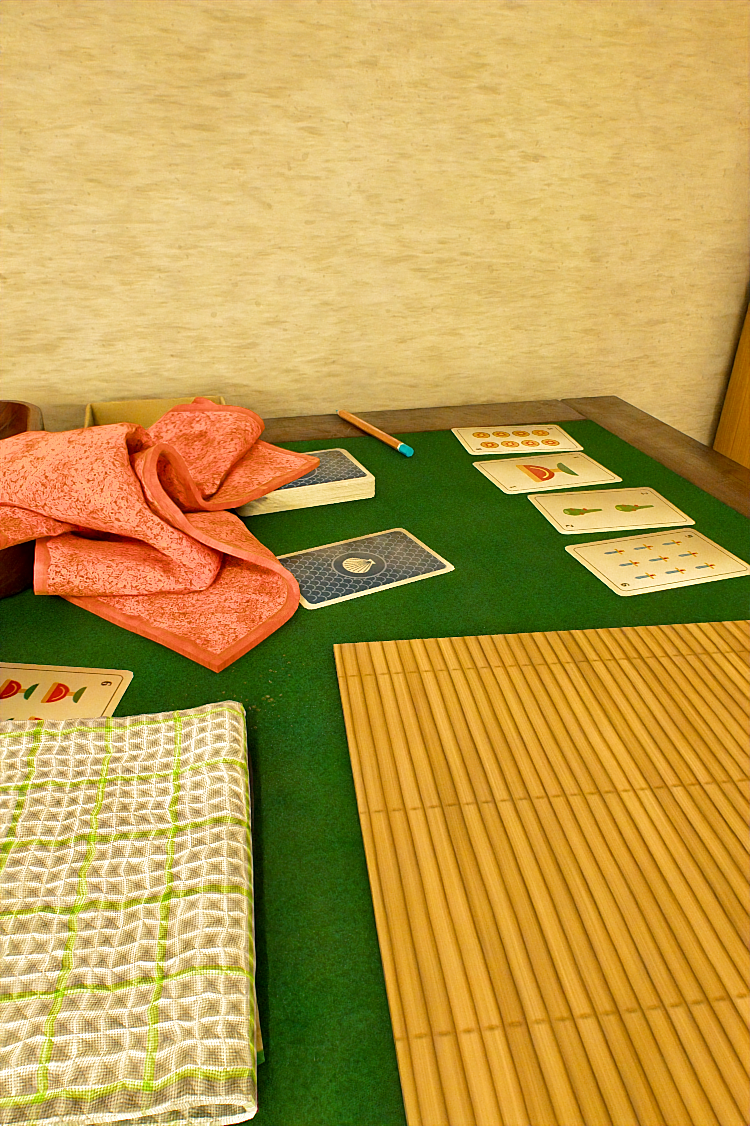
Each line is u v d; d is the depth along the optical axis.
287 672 0.359
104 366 0.640
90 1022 0.198
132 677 0.352
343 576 0.436
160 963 0.211
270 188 0.611
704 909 0.248
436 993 0.222
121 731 0.290
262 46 0.565
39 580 0.381
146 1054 0.191
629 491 0.551
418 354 0.709
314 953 0.237
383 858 0.262
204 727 0.287
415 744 0.312
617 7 0.617
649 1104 0.198
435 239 0.664
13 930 0.220
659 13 0.628
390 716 0.326
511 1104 0.197
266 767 0.305
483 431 0.653
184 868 0.238
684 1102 0.198
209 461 0.509
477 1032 0.212
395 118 0.611
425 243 0.664
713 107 0.676
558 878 0.257
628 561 0.460
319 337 0.677
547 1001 0.220
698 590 0.433
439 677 0.350
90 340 0.627
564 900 0.250
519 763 0.304
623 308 0.744
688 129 0.679
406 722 0.323
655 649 0.374
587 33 0.620
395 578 0.436
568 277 0.714
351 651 0.366
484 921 0.242
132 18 0.537
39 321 0.610
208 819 0.252
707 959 0.233
